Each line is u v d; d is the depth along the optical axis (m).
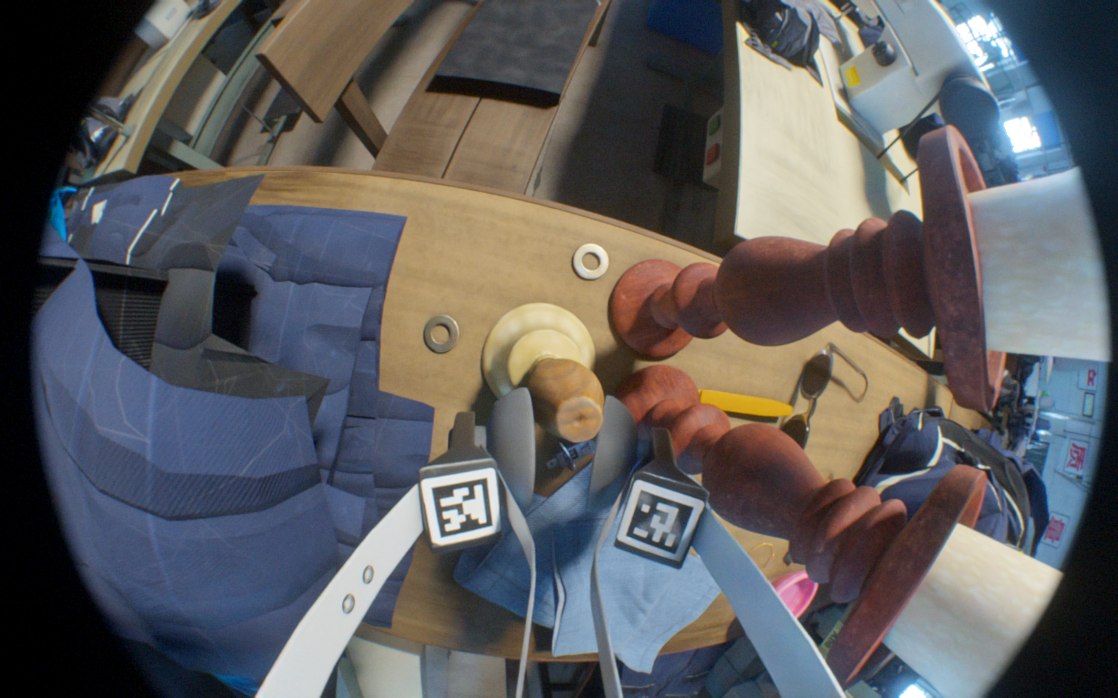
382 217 0.168
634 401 0.242
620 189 1.004
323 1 0.139
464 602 0.243
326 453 0.123
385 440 0.185
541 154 0.957
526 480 0.088
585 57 0.953
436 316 0.227
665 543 0.071
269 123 0.748
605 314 0.249
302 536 0.051
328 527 0.062
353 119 0.358
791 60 0.271
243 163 0.742
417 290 0.226
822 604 0.343
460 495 0.070
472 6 0.854
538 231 0.237
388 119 0.858
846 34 0.305
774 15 0.222
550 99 0.501
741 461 0.118
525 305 0.236
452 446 0.078
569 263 0.242
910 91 0.187
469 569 0.229
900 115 0.242
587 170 0.984
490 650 0.250
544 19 0.457
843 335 0.296
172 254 0.052
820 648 0.424
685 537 0.068
